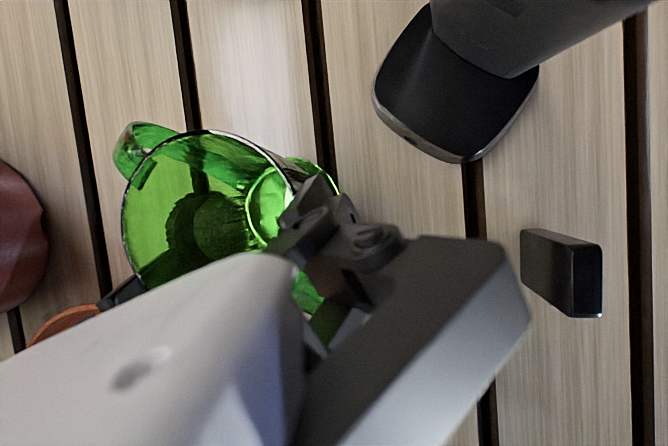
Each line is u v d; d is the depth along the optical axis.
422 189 0.202
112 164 0.232
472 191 0.210
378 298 0.066
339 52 0.201
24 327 0.258
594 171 0.186
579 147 0.186
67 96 0.232
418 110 0.172
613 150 0.184
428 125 0.172
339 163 0.208
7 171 0.235
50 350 0.055
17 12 0.232
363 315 0.083
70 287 0.248
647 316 0.191
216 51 0.212
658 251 0.185
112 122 0.228
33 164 0.242
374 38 0.197
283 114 0.210
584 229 0.190
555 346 0.199
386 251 0.062
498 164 0.193
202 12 0.211
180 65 0.218
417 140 0.182
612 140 0.183
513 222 0.195
